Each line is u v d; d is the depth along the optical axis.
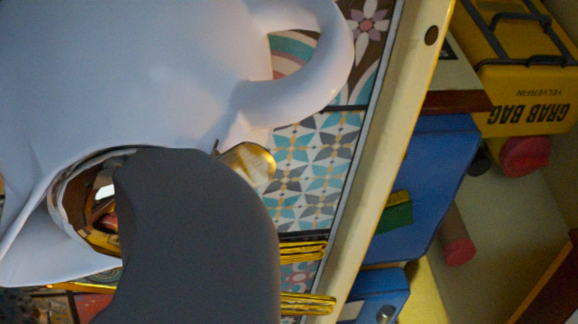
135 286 0.068
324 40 0.194
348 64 0.197
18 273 0.232
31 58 0.197
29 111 0.196
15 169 0.207
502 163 1.250
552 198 1.276
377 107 0.308
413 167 0.906
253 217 0.083
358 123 0.316
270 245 0.076
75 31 0.193
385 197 0.339
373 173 0.324
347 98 0.302
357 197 0.346
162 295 0.066
